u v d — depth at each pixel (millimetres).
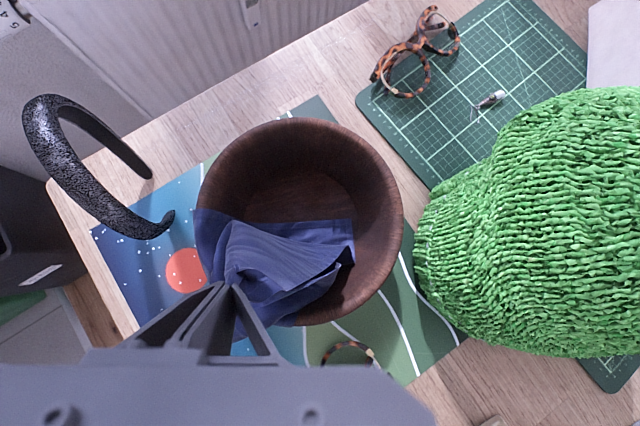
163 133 335
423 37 339
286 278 154
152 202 319
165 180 325
